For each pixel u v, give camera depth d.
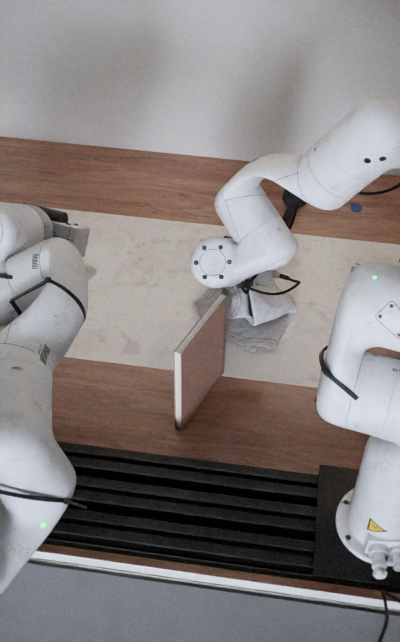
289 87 1.714
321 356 0.976
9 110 1.850
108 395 1.384
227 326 1.486
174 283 1.574
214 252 1.200
